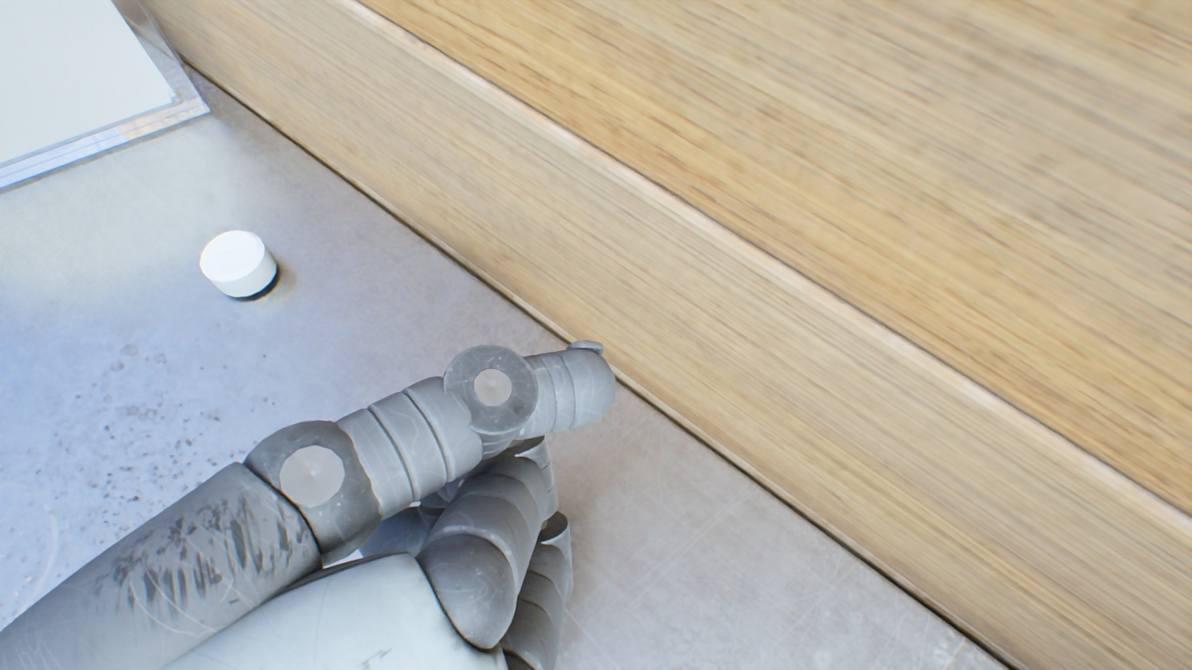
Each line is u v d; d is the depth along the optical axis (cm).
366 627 10.4
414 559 11.8
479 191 23.9
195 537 10.7
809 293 15.9
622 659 22.3
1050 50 8.7
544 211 21.7
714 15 11.8
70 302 28.2
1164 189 9.0
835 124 11.8
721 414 24.1
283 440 12.5
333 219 30.8
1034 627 20.3
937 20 9.4
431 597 11.2
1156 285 10.1
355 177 32.2
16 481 24.4
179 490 24.4
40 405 25.8
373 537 19.7
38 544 23.3
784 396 20.1
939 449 16.9
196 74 35.3
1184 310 10.0
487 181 22.8
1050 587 18.1
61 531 23.6
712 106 13.5
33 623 9.6
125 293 28.5
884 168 11.8
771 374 19.7
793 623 23.0
